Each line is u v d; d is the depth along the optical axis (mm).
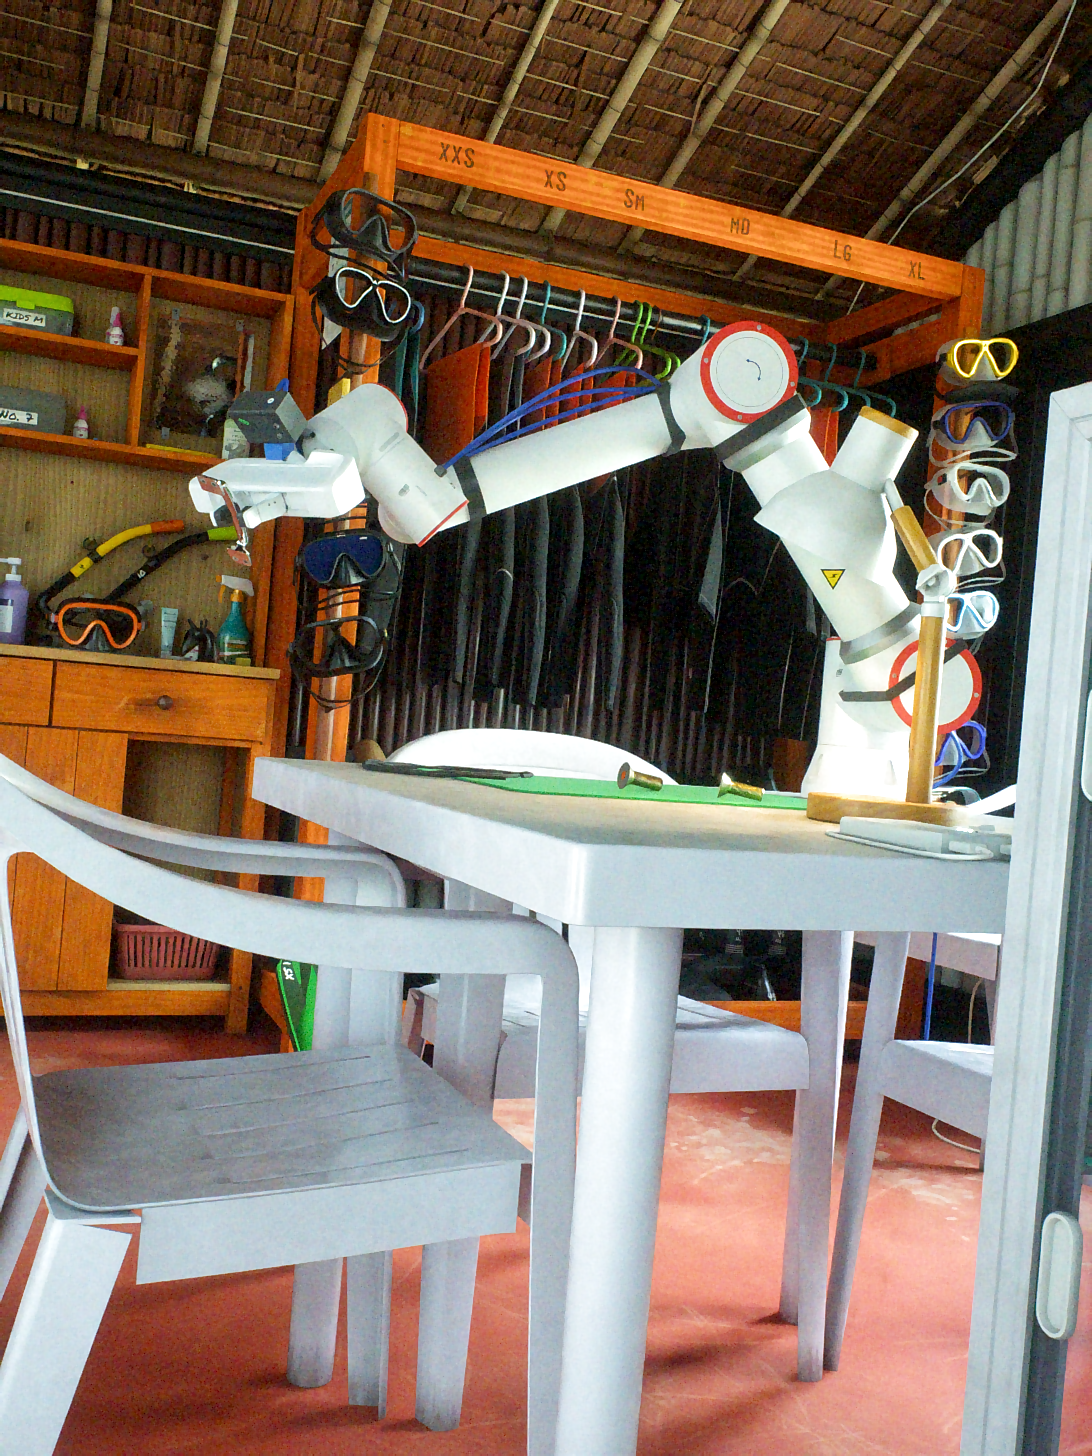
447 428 3295
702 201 3166
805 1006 1723
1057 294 3525
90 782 3045
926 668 1295
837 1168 2578
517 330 3827
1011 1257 868
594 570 3951
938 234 3901
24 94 3369
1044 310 3583
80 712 3032
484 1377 1646
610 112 3548
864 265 3339
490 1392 1610
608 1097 939
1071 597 865
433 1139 1180
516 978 1983
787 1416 1614
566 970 1066
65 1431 1449
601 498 3375
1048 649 879
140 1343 1657
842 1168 2580
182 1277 1024
